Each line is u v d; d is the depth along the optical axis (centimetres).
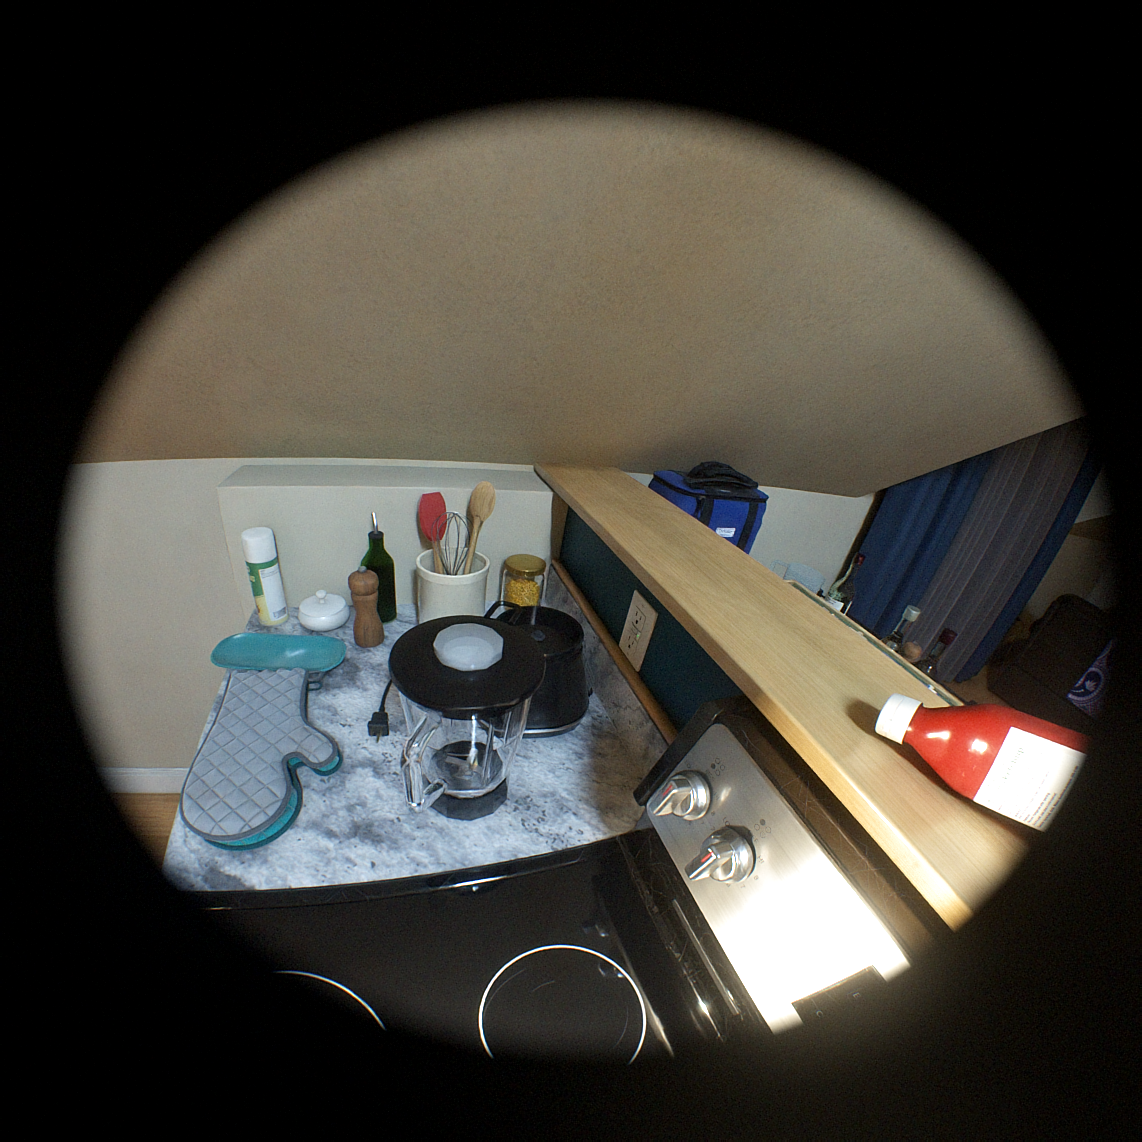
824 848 26.2
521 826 51.2
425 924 37.5
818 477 121.7
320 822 45.6
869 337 57.0
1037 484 167.5
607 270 44.8
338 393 63.1
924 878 21.8
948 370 64.2
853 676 40.6
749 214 36.5
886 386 71.1
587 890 44.2
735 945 28.9
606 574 76.2
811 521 142.8
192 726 105.8
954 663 233.4
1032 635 225.2
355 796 50.1
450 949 35.6
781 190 33.1
